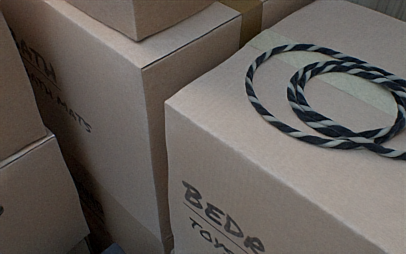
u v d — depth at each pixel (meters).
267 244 0.477
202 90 0.486
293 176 0.398
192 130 0.460
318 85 0.491
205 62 0.549
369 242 0.353
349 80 0.497
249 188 0.440
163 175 0.631
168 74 0.509
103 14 0.508
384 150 0.405
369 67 0.507
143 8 0.469
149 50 0.495
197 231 0.604
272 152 0.419
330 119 0.427
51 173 0.743
